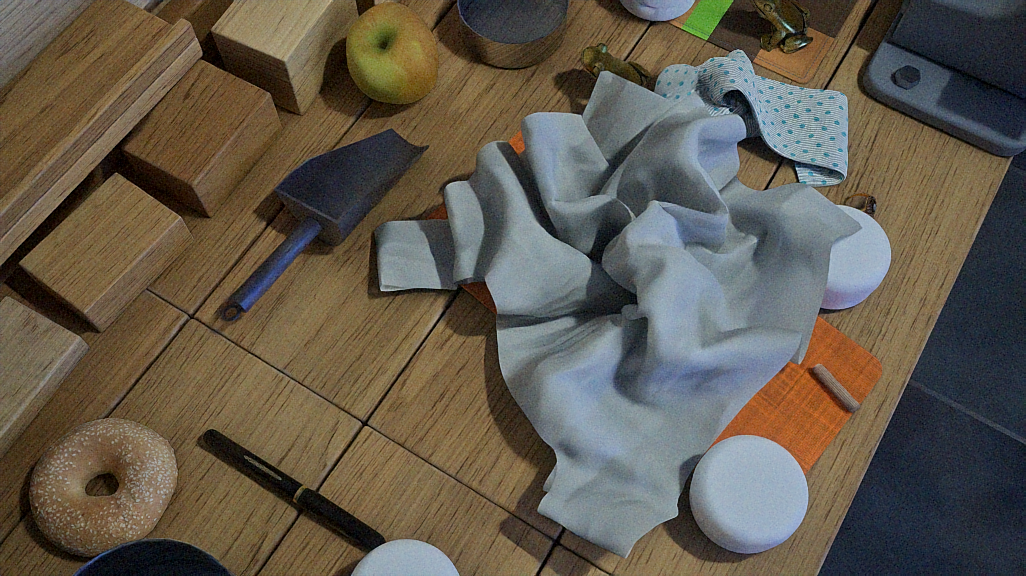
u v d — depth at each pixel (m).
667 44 0.769
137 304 0.668
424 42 0.691
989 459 1.549
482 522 0.603
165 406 0.636
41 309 0.666
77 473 0.595
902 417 1.579
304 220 0.666
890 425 1.573
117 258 0.648
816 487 0.613
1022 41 0.687
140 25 0.601
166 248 0.667
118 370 0.647
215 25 0.694
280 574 0.589
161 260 0.669
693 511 0.592
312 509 0.596
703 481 0.573
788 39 0.756
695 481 0.579
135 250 0.650
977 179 0.714
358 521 0.594
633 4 0.764
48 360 0.629
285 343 0.656
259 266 0.651
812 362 0.649
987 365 1.620
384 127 0.734
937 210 0.703
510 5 0.783
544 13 0.779
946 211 0.702
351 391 0.641
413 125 0.734
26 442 0.625
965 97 0.729
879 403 0.638
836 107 0.726
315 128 0.733
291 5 0.703
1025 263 1.705
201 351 0.653
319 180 0.693
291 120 0.736
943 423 1.575
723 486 0.570
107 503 0.584
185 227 0.672
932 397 1.595
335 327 0.661
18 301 0.669
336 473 0.616
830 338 0.656
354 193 0.705
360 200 0.651
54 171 0.545
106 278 0.641
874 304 0.670
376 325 0.662
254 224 0.696
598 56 0.715
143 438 0.600
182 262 0.683
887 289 0.675
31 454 0.621
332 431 0.629
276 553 0.595
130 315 0.664
